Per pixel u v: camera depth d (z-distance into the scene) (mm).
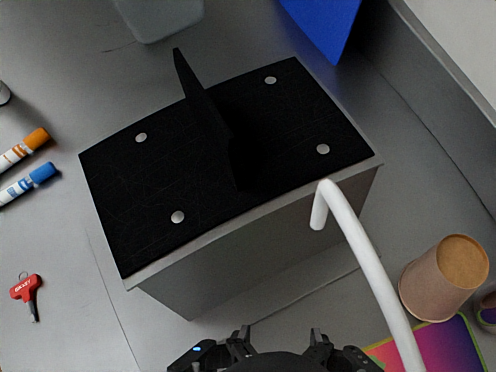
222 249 260
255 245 286
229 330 376
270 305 381
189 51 432
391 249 402
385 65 417
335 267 390
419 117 428
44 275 378
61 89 414
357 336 388
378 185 413
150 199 237
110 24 433
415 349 86
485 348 393
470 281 315
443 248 319
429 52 338
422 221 409
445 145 417
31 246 382
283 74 258
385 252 402
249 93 254
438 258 317
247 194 241
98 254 379
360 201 309
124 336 375
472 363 387
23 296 363
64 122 407
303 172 245
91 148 241
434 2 324
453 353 388
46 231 386
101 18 433
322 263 390
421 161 421
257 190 242
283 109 253
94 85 418
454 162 422
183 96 254
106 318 376
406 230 407
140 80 421
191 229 236
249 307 380
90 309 376
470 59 325
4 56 416
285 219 269
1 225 384
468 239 319
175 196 238
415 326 389
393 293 86
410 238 406
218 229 240
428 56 343
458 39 323
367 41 415
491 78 317
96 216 391
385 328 390
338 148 250
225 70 429
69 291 378
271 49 438
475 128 351
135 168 240
